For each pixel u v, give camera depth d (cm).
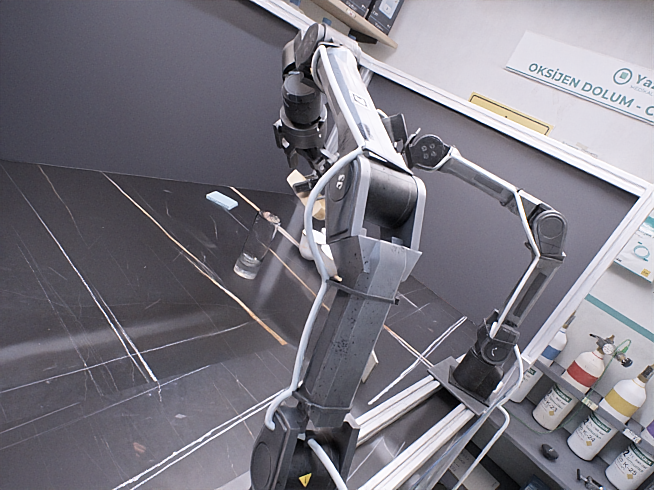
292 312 99.1
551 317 126.3
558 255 82.7
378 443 74.2
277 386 75.4
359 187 38.2
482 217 142.7
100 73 105.6
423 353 109.8
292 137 68.7
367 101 49.8
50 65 97.6
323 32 56.1
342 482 40.0
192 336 77.0
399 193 40.8
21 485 45.2
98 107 109.6
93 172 116.5
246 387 71.9
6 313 63.4
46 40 94.6
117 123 115.1
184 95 123.8
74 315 69.0
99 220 96.8
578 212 125.6
